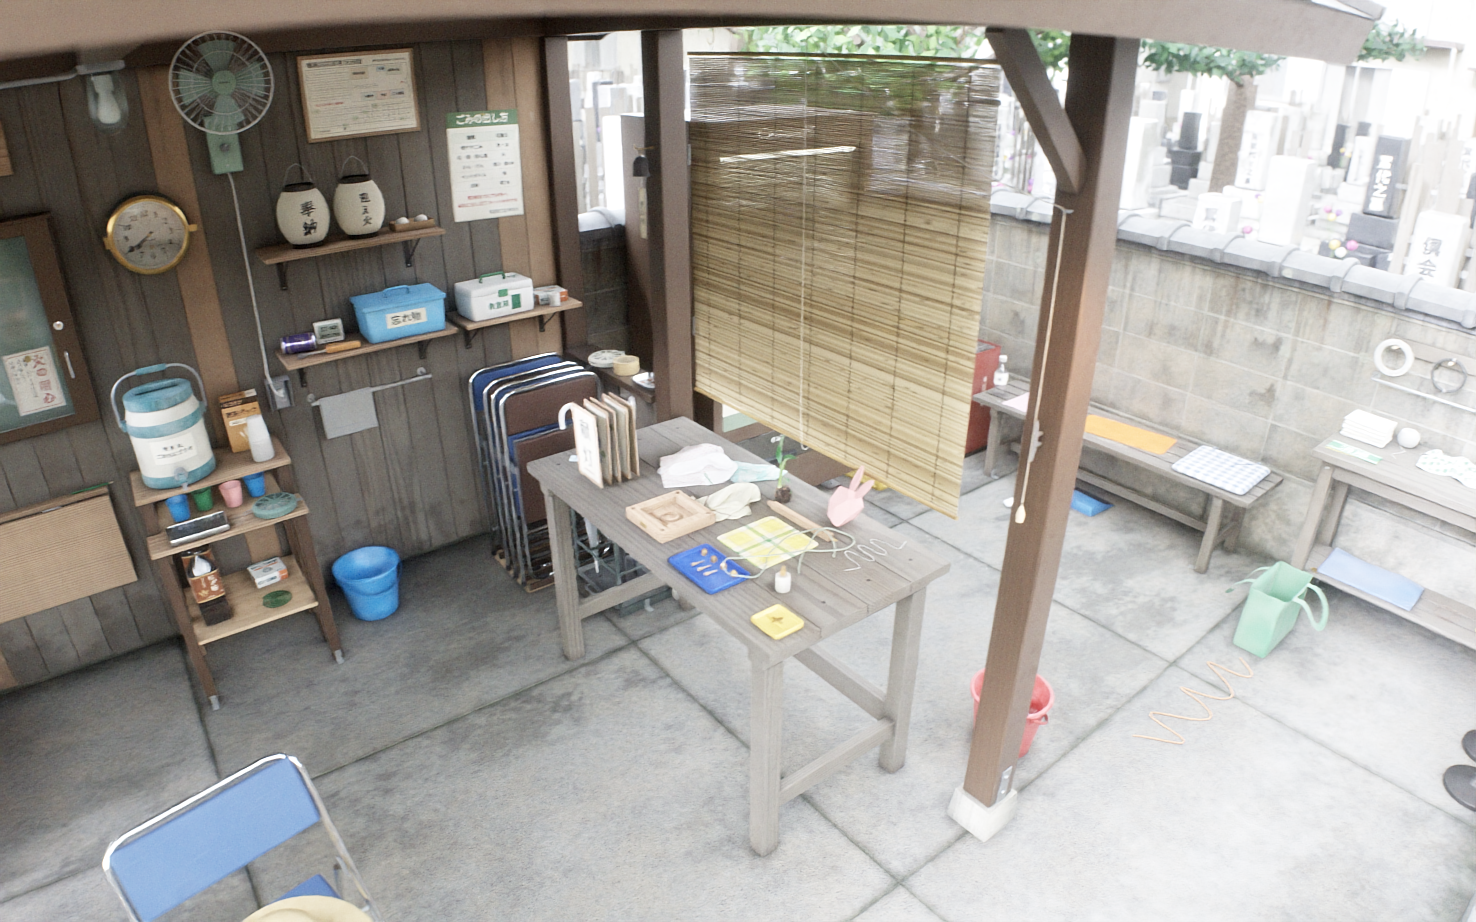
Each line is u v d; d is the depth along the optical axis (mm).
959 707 3035
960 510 4301
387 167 3147
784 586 2278
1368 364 3285
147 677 3127
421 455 3653
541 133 3468
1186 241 3725
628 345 4268
